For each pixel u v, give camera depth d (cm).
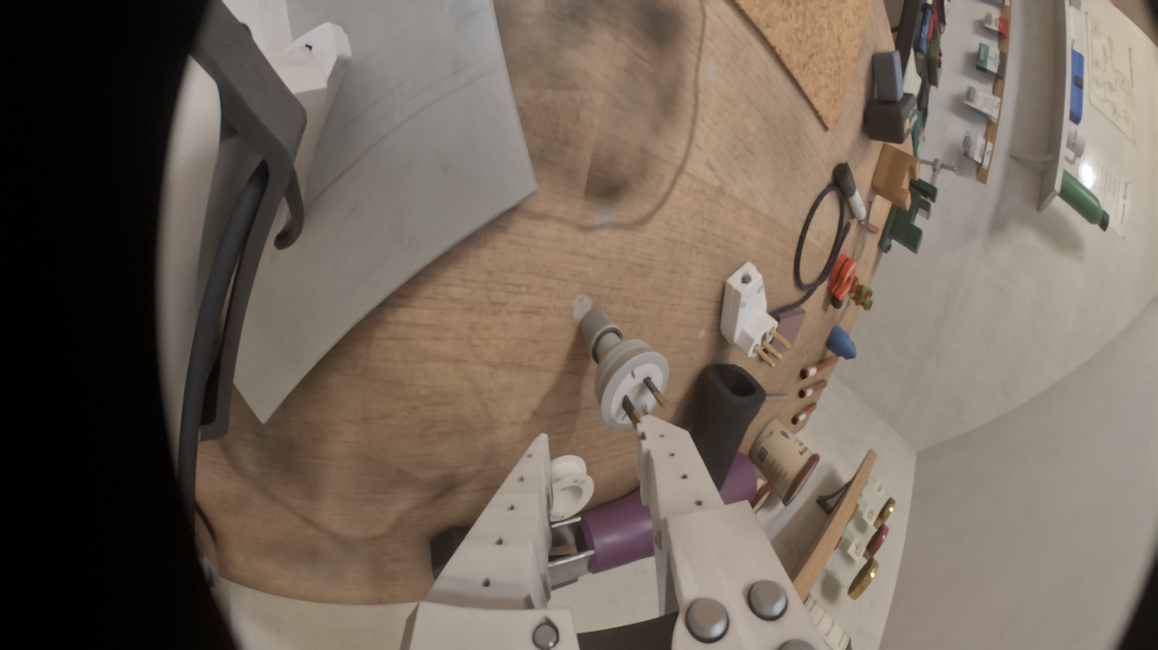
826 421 82.5
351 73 5.0
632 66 13.4
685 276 21.8
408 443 12.4
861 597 35.2
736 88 17.9
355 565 10.6
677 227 19.5
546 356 16.8
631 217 17.0
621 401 13.9
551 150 12.7
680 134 16.8
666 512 6.4
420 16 6.0
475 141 9.1
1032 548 18.9
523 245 13.6
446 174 8.8
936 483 61.0
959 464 60.8
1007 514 30.3
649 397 15.2
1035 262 58.3
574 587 26.3
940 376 85.4
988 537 30.1
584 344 18.3
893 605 33.5
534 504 6.2
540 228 13.9
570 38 11.1
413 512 13.6
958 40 74.9
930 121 88.9
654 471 7.8
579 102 12.6
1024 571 17.3
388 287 8.4
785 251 29.8
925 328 91.3
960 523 40.0
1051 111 47.1
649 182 16.8
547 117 12.0
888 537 48.6
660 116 15.5
